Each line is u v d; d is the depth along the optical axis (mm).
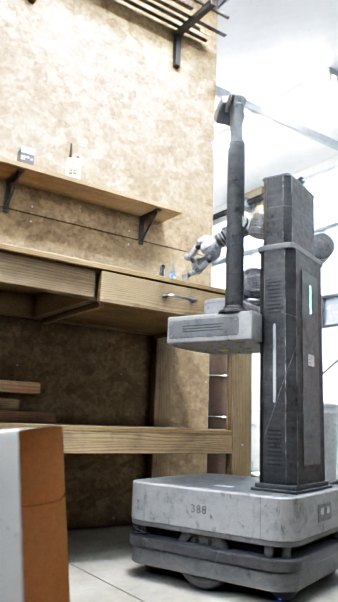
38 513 820
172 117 2794
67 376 2271
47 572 803
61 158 2407
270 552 1376
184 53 2906
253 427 5141
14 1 2394
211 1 2641
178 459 2509
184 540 1512
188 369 2615
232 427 2007
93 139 2513
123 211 2530
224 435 1979
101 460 2299
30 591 798
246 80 3878
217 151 4692
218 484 1617
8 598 467
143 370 2477
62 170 2401
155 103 2746
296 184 1707
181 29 2825
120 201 2416
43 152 2363
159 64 2799
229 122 1800
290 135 4589
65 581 801
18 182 2260
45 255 1676
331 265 4688
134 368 2453
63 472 833
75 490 2217
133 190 2593
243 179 1685
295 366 1545
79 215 2414
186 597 1398
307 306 1644
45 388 2211
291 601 1398
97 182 2490
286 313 1571
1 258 1620
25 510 821
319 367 1685
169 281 1919
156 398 2440
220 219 6100
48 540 813
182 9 2946
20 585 470
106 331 2403
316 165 5069
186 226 2739
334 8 3181
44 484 828
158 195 2671
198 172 2836
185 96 2865
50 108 2413
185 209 2751
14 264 1639
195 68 2934
